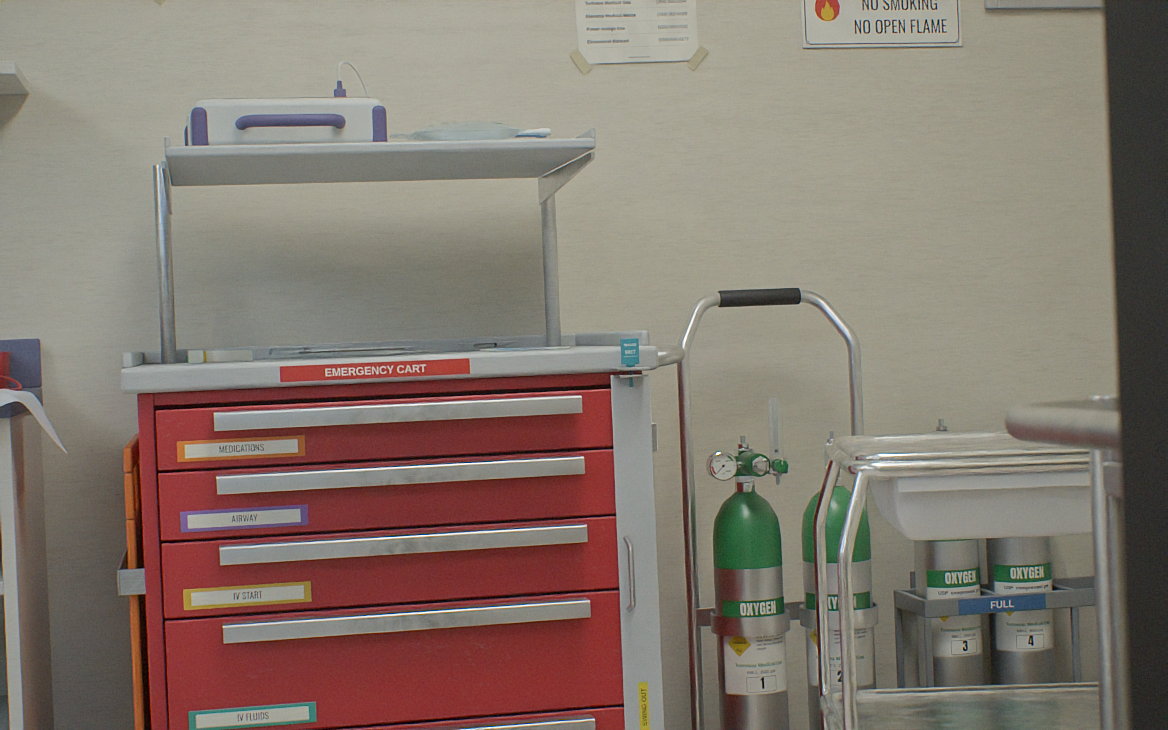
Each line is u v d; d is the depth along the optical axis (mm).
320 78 3225
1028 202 3481
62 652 3140
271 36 3209
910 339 3436
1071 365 3498
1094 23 3507
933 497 2534
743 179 3373
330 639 2617
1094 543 1198
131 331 3163
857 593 3073
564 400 2648
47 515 3135
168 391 2575
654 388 3341
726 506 3070
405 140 3254
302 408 2596
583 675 2688
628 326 3331
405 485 2638
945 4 3444
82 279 3147
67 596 3142
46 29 3136
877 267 3423
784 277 3388
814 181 3400
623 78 3330
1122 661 1187
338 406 2617
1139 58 573
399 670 2636
